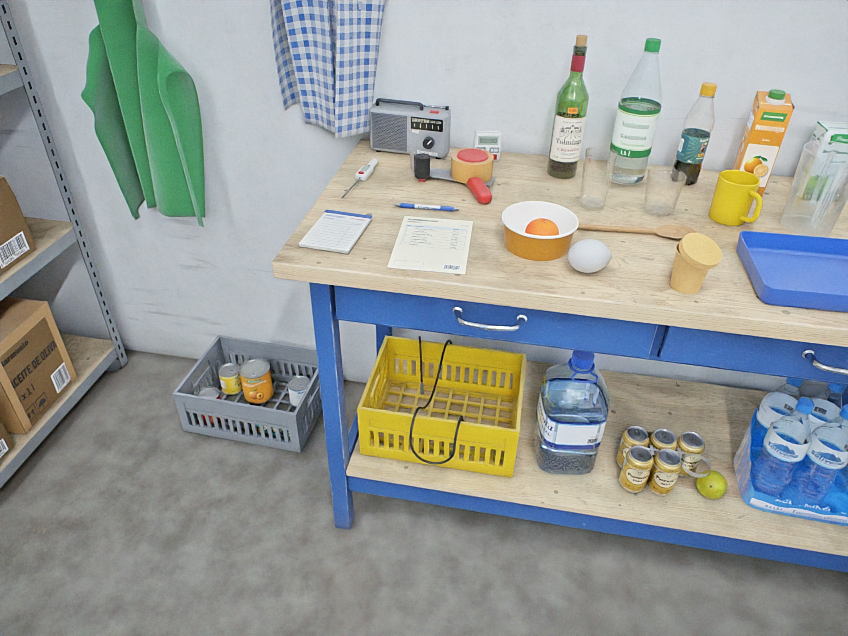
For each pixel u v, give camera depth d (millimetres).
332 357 1422
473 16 1516
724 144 1582
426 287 1196
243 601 1620
